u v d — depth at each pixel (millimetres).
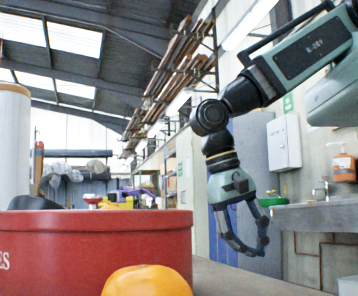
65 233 310
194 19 5607
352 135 2801
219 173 711
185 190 5341
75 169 14524
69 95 14387
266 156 3911
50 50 10413
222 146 708
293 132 3514
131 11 7970
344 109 762
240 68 5530
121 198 8008
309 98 891
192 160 5046
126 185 15600
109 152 14701
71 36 9510
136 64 10668
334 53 770
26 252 315
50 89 13976
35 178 5119
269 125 3796
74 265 306
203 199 4998
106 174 14579
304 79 750
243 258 3701
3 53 10750
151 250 330
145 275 231
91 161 14194
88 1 7788
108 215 315
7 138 677
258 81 735
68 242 309
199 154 5076
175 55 6802
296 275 3520
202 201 4991
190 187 5102
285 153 3485
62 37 9629
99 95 13863
